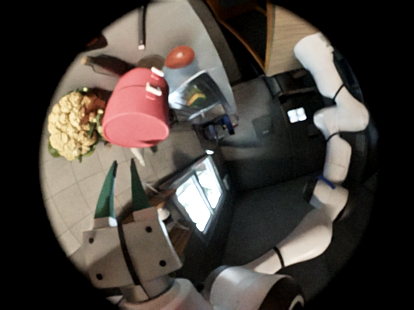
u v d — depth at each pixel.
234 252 0.893
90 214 0.147
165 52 0.105
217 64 0.207
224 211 1.367
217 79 0.300
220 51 0.626
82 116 0.052
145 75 0.109
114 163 0.103
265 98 1.381
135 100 0.099
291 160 1.589
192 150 1.039
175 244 0.380
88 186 0.177
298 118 1.202
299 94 0.882
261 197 1.743
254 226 1.184
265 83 1.250
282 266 0.090
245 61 0.857
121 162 0.362
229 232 1.274
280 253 0.115
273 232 0.918
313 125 1.133
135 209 0.077
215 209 1.261
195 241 0.652
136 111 0.101
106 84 0.085
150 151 0.558
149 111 0.118
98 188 0.221
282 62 0.196
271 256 0.118
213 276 0.089
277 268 0.092
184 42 0.095
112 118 0.084
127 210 0.325
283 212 1.125
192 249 0.583
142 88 0.106
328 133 0.164
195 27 0.060
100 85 0.073
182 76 0.220
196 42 0.103
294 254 0.094
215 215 1.135
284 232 0.817
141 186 0.102
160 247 0.052
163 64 0.140
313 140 1.232
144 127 0.147
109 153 0.303
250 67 0.960
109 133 0.111
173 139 0.800
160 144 0.652
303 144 1.370
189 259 0.506
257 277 0.051
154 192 0.515
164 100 0.155
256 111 1.550
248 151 1.896
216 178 1.545
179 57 0.111
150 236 0.056
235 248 0.950
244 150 1.920
